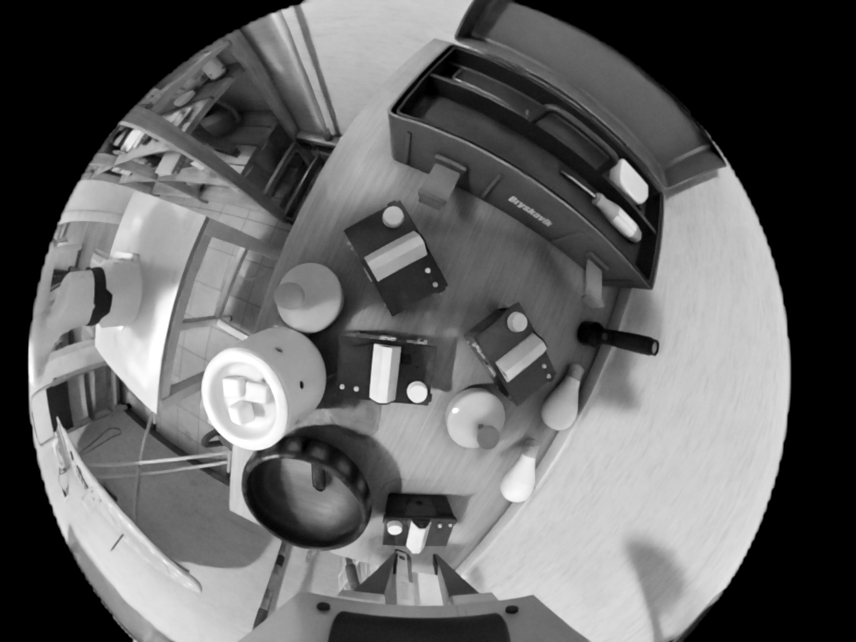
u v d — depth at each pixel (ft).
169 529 2.516
